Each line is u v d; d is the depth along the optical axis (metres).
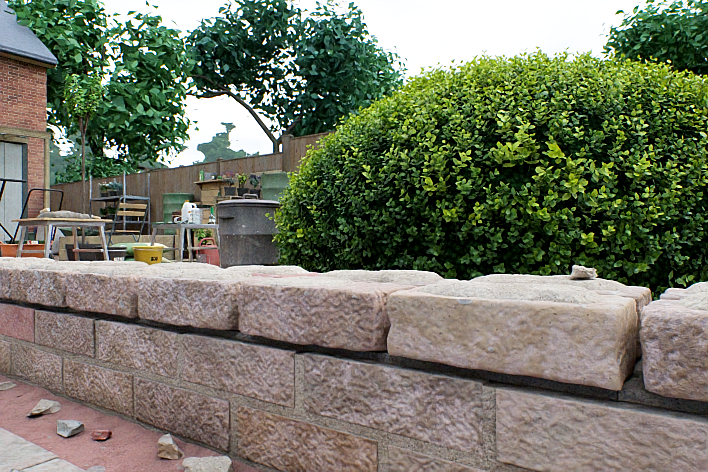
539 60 1.882
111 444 0.748
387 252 1.577
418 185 1.565
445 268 1.550
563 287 0.486
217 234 5.781
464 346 0.488
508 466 0.467
